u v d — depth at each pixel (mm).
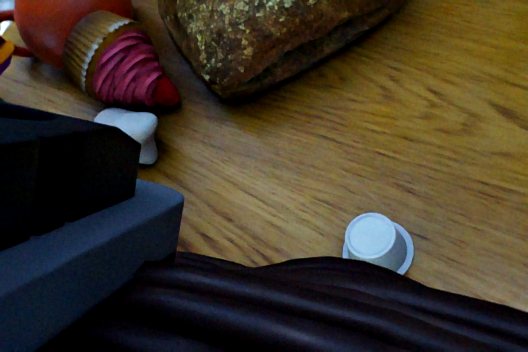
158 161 430
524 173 337
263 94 429
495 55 382
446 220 338
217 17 385
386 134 379
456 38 398
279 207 378
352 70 413
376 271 74
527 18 388
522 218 325
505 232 324
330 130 395
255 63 394
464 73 383
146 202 55
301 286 51
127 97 434
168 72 473
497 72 375
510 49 380
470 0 410
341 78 413
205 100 445
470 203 339
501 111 361
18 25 476
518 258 316
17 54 526
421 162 361
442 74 388
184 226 395
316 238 359
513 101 362
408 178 359
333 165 380
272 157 399
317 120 402
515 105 360
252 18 381
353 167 375
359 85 405
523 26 386
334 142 389
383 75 403
